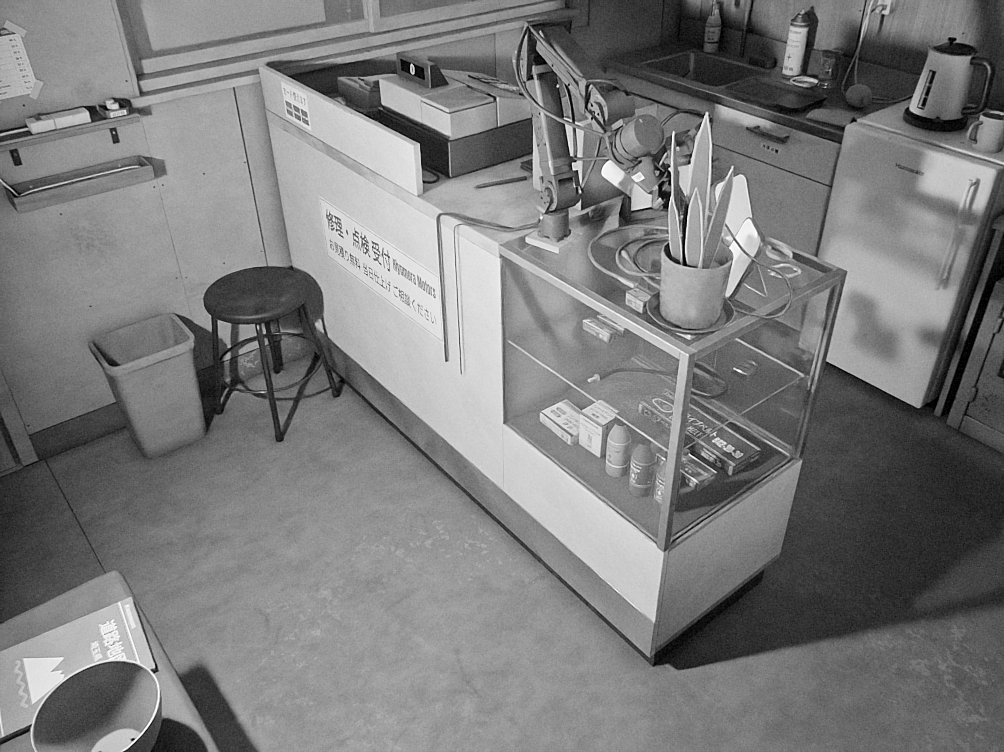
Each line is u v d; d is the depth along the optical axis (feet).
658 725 6.246
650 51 11.275
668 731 6.207
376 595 7.232
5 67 6.979
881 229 8.647
